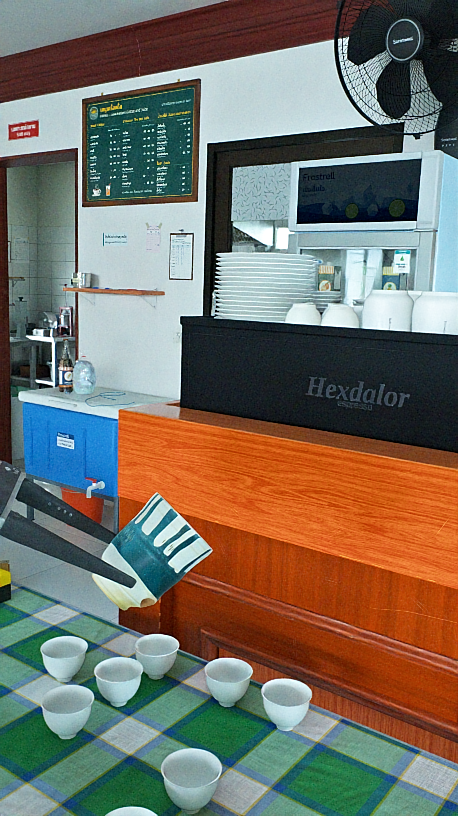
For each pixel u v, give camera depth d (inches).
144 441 51.14
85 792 33.97
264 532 45.82
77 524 28.64
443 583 39.09
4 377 203.09
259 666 49.53
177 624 53.40
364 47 109.45
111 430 141.05
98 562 25.63
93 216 165.82
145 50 150.00
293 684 40.42
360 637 43.63
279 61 132.85
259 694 42.59
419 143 119.27
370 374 45.69
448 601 40.62
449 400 42.86
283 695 40.52
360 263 110.17
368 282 109.56
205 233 147.15
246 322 50.80
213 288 148.60
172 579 27.01
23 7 140.86
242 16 134.64
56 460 152.15
